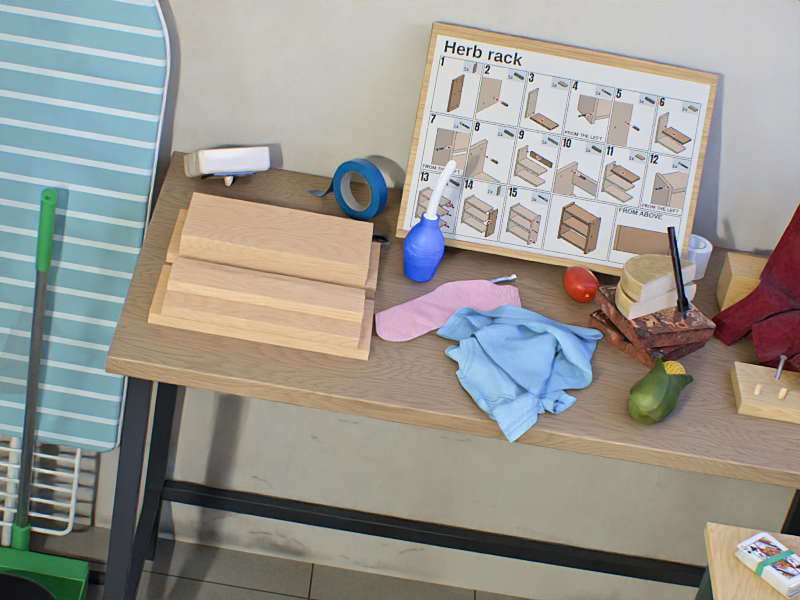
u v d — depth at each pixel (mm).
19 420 3024
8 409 3015
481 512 3280
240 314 2486
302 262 2618
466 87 2759
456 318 2615
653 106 2772
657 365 2516
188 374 2415
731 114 2843
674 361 2543
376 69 2835
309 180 2906
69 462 3268
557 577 3352
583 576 3348
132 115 2783
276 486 3272
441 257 2687
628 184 2775
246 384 2419
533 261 2811
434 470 3236
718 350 2683
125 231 2868
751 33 2770
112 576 2645
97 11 2712
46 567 3076
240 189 2843
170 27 2814
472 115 2761
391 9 2781
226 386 2422
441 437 3197
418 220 2764
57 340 2956
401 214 2763
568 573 3346
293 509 3214
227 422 3204
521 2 2764
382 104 2866
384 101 2863
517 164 2767
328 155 2918
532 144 2767
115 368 2416
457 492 3259
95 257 2889
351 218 2826
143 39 2729
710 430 2502
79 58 2745
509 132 2764
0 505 3330
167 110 2890
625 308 2598
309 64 2836
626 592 3363
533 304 2703
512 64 2760
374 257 2707
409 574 3365
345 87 2854
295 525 3317
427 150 2760
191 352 2447
